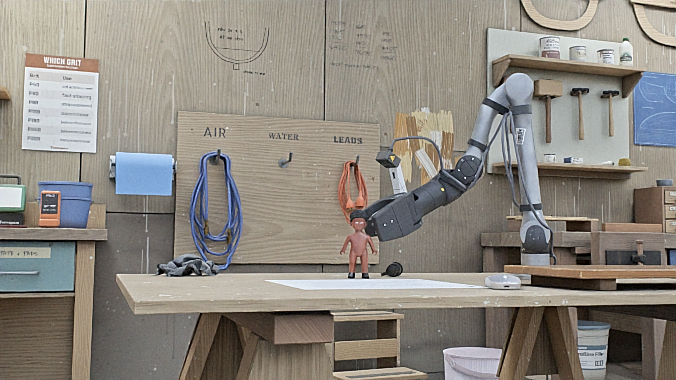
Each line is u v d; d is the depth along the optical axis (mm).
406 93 3768
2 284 2524
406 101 3765
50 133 3201
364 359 3597
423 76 3806
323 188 3567
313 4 3638
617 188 4150
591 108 4104
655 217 3992
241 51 3504
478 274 1941
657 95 4278
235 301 999
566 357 1933
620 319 3670
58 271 2583
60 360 3115
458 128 3851
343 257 3576
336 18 3672
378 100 3715
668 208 3955
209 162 3398
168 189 3182
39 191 2926
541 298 1153
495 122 3901
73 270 2599
